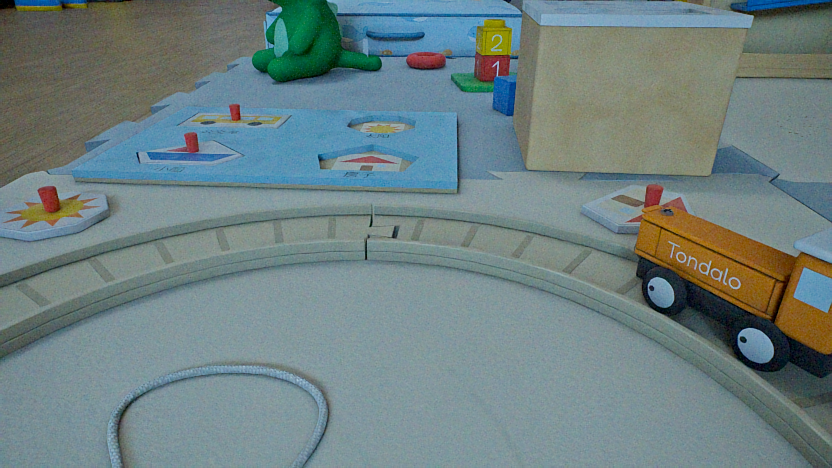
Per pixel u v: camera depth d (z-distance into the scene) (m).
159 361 0.247
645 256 0.279
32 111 0.681
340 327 0.270
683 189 0.435
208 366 0.239
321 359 0.249
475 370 0.243
